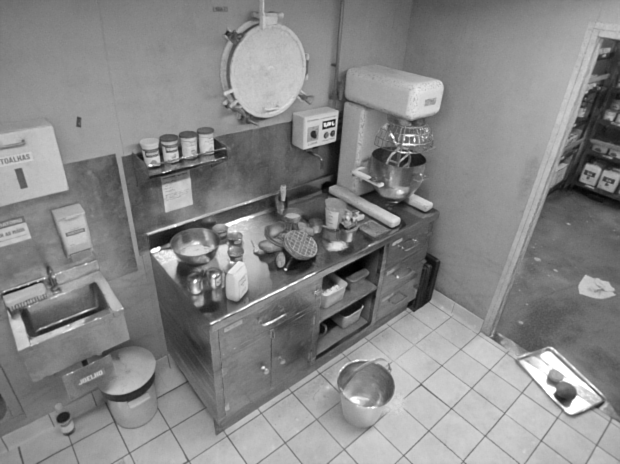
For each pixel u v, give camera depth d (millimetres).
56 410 2129
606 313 3152
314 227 2289
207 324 1718
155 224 2059
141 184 1922
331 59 2357
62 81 1541
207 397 2072
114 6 1548
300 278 1964
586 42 1938
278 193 2493
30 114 1517
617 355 2784
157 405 2288
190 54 1819
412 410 2363
